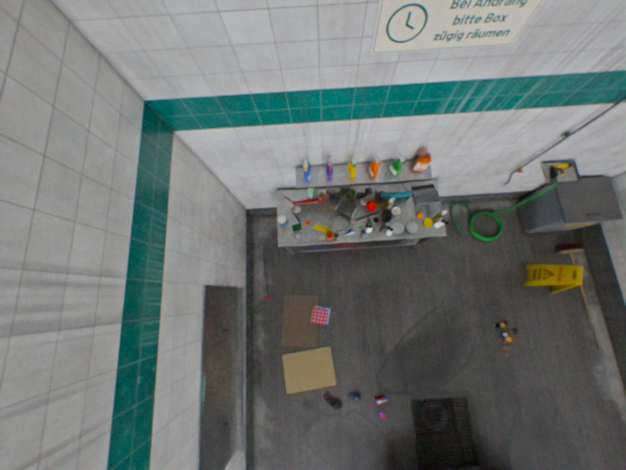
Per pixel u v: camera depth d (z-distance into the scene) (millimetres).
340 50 1292
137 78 1374
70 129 1053
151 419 1407
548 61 1438
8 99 846
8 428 791
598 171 2970
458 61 1400
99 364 1114
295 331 3357
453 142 2178
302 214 2767
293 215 2766
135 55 1248
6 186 825
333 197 2757
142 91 1458
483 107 1774
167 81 1404
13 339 818
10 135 845
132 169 1387
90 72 1165
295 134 1932
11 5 872
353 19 1150
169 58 1274
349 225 2736
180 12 1078
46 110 964
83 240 1078
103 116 1221
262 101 1589
